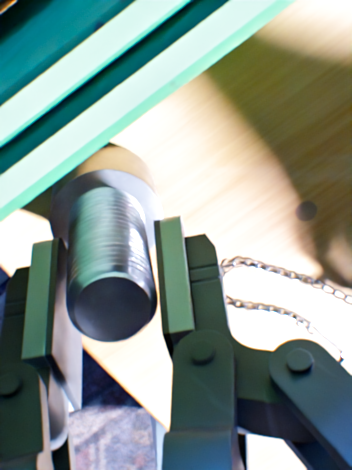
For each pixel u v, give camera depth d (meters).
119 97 0.084
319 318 0.246
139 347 0.242
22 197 0.089
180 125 0.212
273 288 0.239
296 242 0.233
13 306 0.173
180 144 0.215
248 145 0.217
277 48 0.206
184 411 0.139
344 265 0.238
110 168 0.194
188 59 0.083
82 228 0.177
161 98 0.086
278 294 0.240
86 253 0.166
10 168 0.086
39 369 0.158
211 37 0.083
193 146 0.215
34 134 0.086
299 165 0.222
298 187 0.225
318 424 0.132
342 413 0.133
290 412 0.143
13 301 0.174
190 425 0.137
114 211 0.182
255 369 0.149
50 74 0.083
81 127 0.085
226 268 0.234
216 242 0.229
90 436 1.209
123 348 0.242
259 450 0.267
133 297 0.159
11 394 0.148
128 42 0.083
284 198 0.226
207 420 0.137
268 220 0.228
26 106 0.085
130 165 0.201
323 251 0.235
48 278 0.171
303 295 0.241
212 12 0.082
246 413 0.148
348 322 0.248
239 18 0.082
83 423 1.196
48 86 0.084
